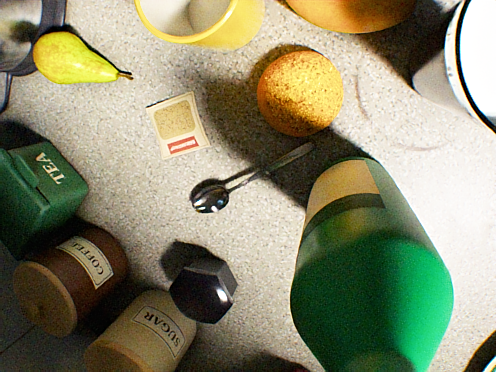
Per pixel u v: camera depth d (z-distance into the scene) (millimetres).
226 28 215
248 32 259
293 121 264
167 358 326
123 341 312
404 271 115
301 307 138
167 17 256
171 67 323
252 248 344
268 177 318
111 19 333
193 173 346
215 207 341
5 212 353
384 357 93
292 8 244
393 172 274
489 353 274
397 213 151
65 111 387
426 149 257
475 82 132
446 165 254
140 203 381
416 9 231
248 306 365
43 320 335
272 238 333
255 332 372
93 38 347
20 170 333
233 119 315
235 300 369
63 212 380
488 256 256
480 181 245
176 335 353
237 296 367
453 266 271
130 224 395
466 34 128
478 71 130
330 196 197
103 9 333
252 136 313
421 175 265
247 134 314
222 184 337
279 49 282
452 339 287
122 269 399
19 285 334
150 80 335
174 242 378
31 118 412
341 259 130
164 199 367
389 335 99
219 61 305
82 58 320
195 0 290
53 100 390
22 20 302
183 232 370
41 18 321
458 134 244
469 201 253
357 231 136
